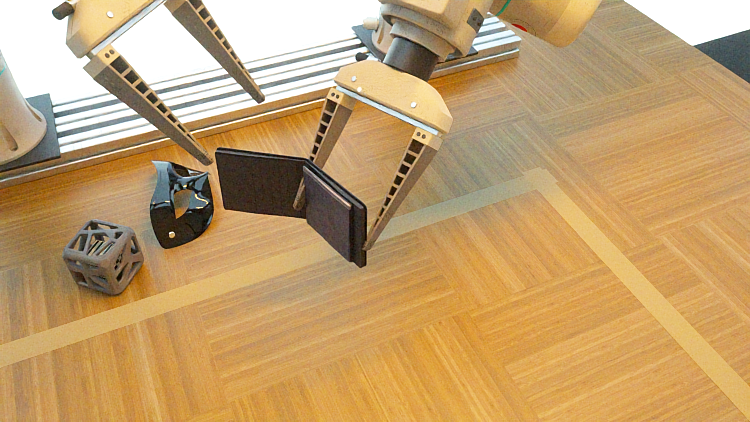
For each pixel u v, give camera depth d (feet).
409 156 2.139
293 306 2.835
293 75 3.871
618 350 2.691
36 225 3.165
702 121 3.805
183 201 3.292
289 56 4.018
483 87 4.032
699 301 2.874
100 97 3.695
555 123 3.779
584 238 3.135
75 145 3.391
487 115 3.828
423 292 2.896
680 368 2.633
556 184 3.407
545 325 2.776
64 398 2.515
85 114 3.581
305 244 3.093
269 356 2.656
